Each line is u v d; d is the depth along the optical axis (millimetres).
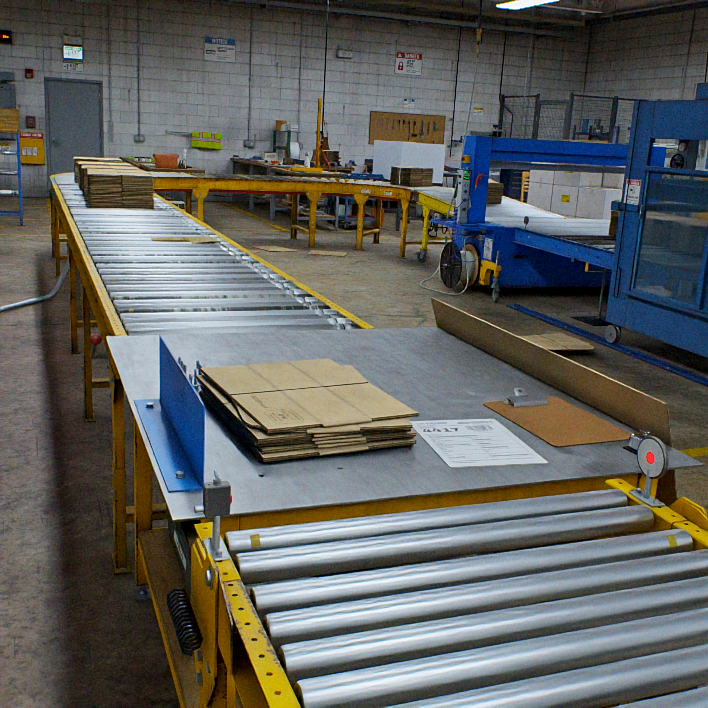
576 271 8650
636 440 1860
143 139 16107
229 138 16713
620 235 6519
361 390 1969
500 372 2456
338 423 1744
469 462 1756
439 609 1234
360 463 1724
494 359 2598
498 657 1108
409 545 1409
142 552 2608
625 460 1823
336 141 17474
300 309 3198
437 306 2944
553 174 12021
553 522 1511
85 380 4333
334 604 1206
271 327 2859
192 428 1629
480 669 1093
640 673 1094
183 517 1445
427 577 1311
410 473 1687
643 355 6339
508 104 18597
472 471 1715
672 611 1292
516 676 1112
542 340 6407
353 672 1056
